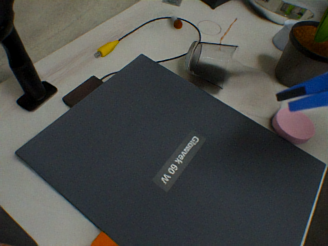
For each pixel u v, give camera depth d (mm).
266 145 412
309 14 664
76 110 408
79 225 325
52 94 436
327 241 1041
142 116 417
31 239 292
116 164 361
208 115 435
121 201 332
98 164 358
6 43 320
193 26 619
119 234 308
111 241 304
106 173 352
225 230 326
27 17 447
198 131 412
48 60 493
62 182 337
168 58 538
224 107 450
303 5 1079
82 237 317
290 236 331
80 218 330
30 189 344
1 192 338
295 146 418
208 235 320
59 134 379
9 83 449
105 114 410
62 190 331
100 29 570
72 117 399
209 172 371
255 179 374
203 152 390
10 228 257
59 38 536
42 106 428
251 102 489
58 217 327
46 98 429
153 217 325
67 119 396
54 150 363
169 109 432
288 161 399
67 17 522
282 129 429
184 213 332
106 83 450
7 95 433
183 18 635
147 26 597
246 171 380
